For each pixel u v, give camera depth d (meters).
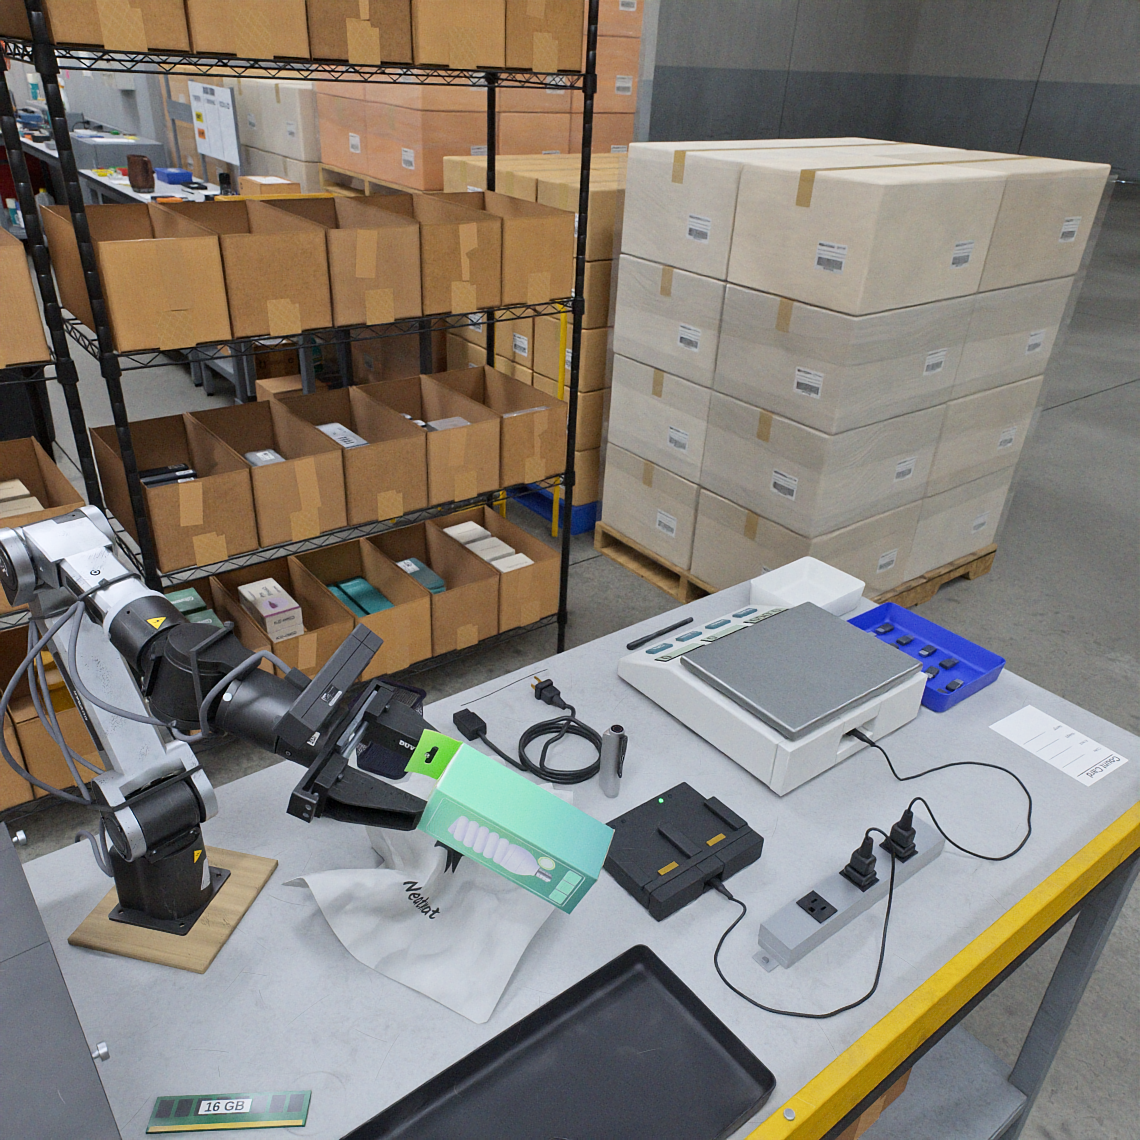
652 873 1.080
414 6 1.972
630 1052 0.914
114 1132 0.665
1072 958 1.515
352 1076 0.885
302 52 1.877
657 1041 0.926
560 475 2.767
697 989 0.983
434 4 1.990
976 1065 1.704
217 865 1.084
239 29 1.794
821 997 0.984
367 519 2.414
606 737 1.186
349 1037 0.918
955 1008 0.968
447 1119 0.850
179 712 0.776
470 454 2.531
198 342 1.973
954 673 1.515
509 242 2.342
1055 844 1.198
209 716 0.791
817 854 1.158
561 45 2.216
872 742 1.278
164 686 0.772
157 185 5.469
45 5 1.618
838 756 1.287
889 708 1.325
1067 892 1.063
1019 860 1.170
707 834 1.138
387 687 0.846
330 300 2.118
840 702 1.251
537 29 2.164
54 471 2.134
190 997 0.948
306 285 2.067
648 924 1.052
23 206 1.694
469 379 2.938
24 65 8.456
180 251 1.880
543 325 3.694
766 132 18.350
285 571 2.828
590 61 2.265
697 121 17.205
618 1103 0.870
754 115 17.985
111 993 0.949
